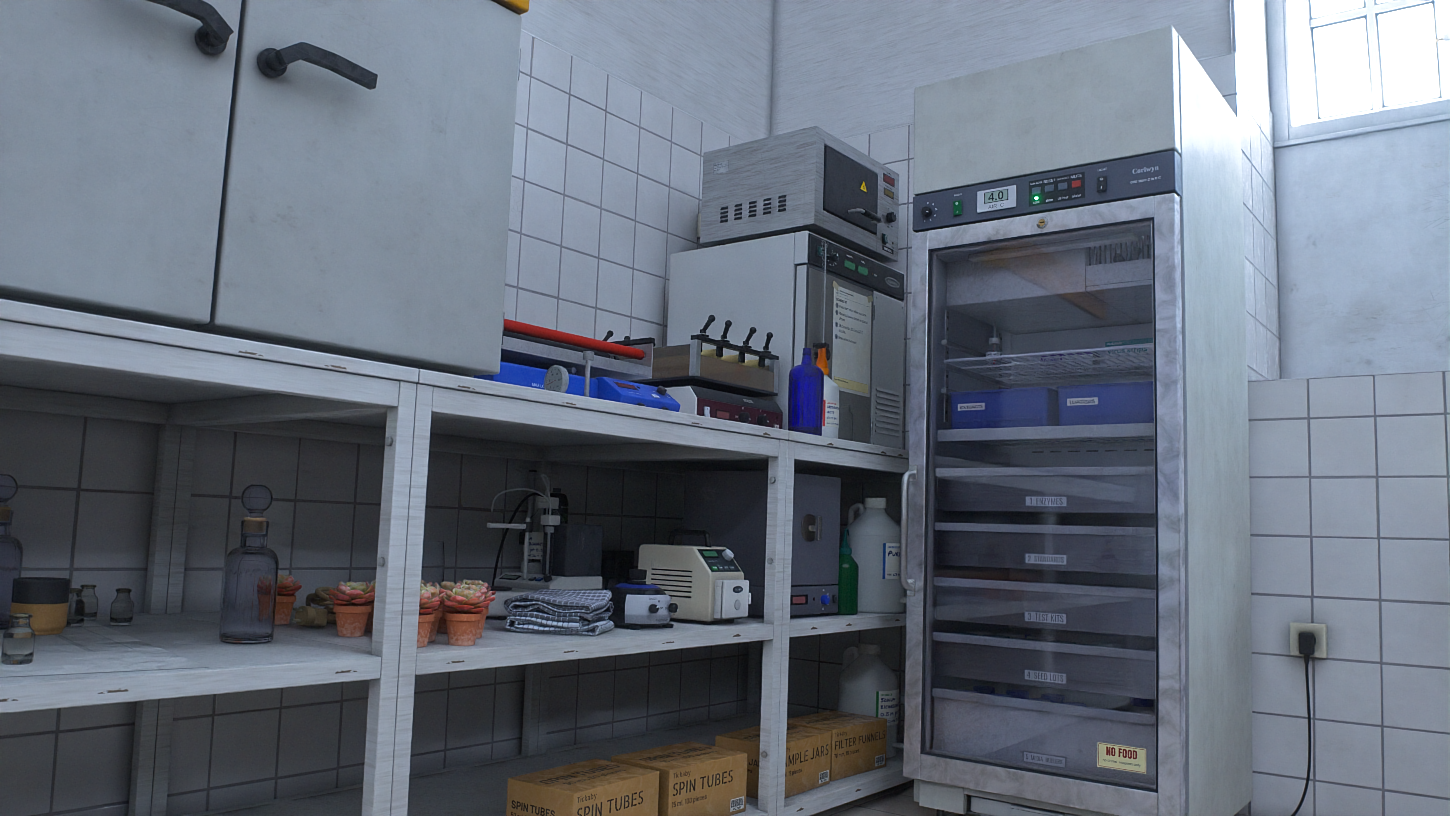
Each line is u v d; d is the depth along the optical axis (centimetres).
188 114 143.3
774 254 297.1
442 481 264.3
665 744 297.5
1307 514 264.6
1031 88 244.3
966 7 341.4
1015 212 243.3
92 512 199.3
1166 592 213.8
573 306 302.6
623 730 311.6
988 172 248.8
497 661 172.1
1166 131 224.1
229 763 218.2
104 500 201.1
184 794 210.6
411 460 160.8
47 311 121.0
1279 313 319.9
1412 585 248.9
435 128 176.2
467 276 180.4
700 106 353.8
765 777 230.3
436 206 175.8
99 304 133.6
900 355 330.2
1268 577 268.6
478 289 182.1
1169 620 212.8
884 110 356.5
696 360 261.5
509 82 189.4
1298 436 267.8
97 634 165.2
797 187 297.2
